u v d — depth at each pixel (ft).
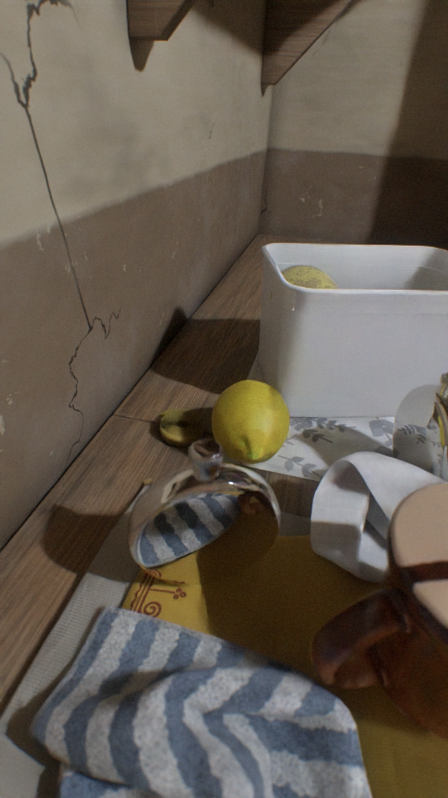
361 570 0.977
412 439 1.239
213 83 2.027
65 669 0.831
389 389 1.519
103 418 1.542
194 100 1.830
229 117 2.395
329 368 1.446
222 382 1.782
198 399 1.671
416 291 1.285
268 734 0.733
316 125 3.514
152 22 1.196
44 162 0.988
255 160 3.309
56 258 1.099
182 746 0.580
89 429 1.453
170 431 1.416
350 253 1.735
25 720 0.760
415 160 3.465
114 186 1.314
